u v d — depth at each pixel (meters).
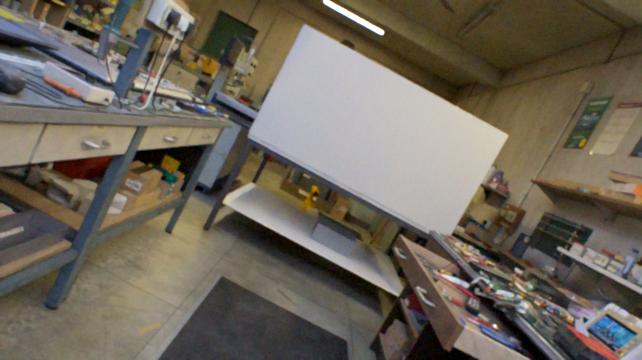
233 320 2.213
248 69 4.466
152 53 6.535
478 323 1.366
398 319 2.695
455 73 7.909
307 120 3.100
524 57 5.535
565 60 4.607
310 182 6.504
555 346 1.199
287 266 3.394
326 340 2.531
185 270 2.465
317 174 3.145
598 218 2.876
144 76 2.084
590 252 2.459
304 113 3.095
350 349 2.577
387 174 3.120
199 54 6.356
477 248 3.691
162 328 1.857
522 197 3.957
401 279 4.899
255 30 8.872
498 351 1.100
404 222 3.169
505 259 3.517
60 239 1.527
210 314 2.155
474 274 1.830
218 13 8.774
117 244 2.345
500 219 4.094
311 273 3.527
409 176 3.116
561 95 4.290
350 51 3.038
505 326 1.559
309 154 3.125
